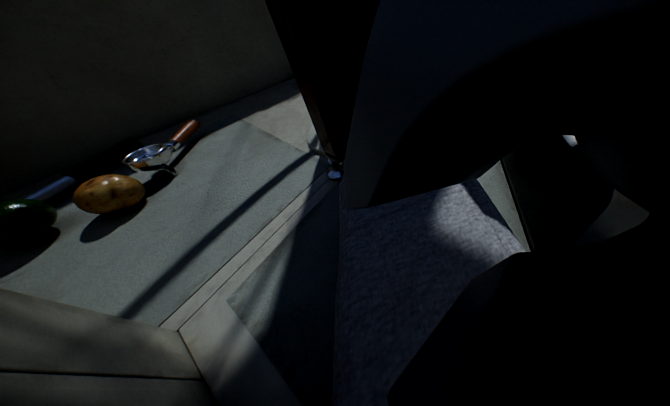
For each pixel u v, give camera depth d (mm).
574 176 229
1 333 123
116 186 357
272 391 209
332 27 273
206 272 297
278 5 198
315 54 259
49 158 457
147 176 453
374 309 150
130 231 349
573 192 228
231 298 271
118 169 472
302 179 438
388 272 168
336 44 287
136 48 529
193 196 407
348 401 118
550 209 266
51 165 462
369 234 196
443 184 62
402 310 148
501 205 379
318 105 265
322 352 229
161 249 324
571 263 60
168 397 171
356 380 123
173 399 173
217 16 659
